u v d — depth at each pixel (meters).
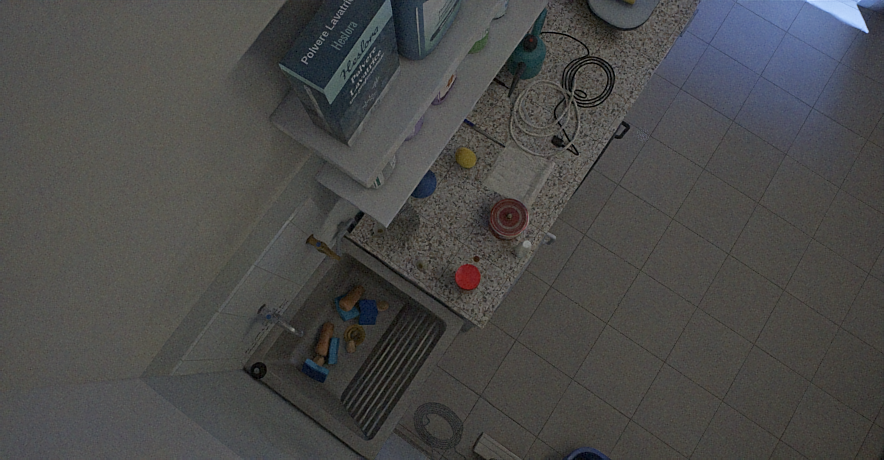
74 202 0.763
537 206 1.960
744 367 2.721
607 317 2.770
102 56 0.662
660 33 2.089
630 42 2.082
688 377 2.713
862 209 2.876
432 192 1.963
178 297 1.202
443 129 1.481
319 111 0.957
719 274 2.811
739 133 2.958
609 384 2.708
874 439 2.655
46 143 0.664
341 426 1.850
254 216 1.291
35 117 0.631
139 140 0.807
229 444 1.252
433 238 1.938
